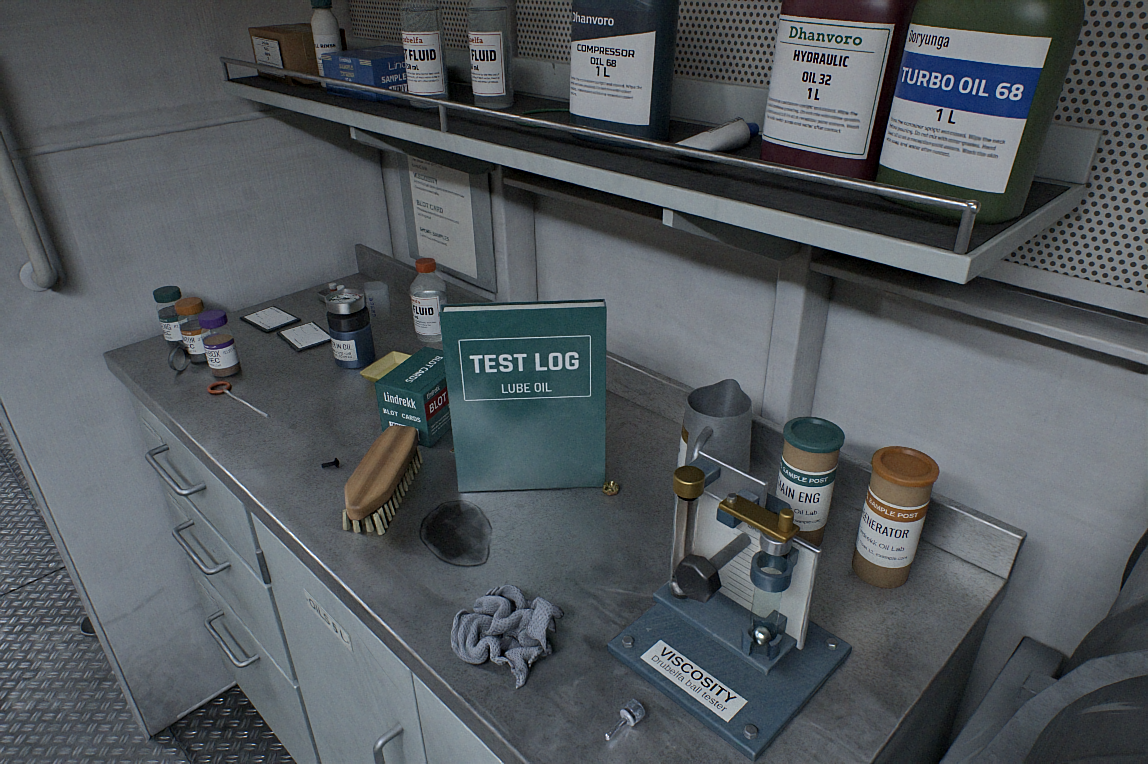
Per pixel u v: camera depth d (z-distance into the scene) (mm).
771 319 1058
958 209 527
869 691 717
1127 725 462
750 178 706
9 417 1301
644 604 815
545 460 965
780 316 961
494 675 741
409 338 1368
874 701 708
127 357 1327
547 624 740
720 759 661
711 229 768
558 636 781
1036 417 853
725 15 911
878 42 616
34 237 1175
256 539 1119
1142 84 660
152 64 1266
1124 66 664
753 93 864
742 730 671
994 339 855
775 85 689
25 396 1305
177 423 1142
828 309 989
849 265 893
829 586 832
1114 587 859
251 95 1222
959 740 739
